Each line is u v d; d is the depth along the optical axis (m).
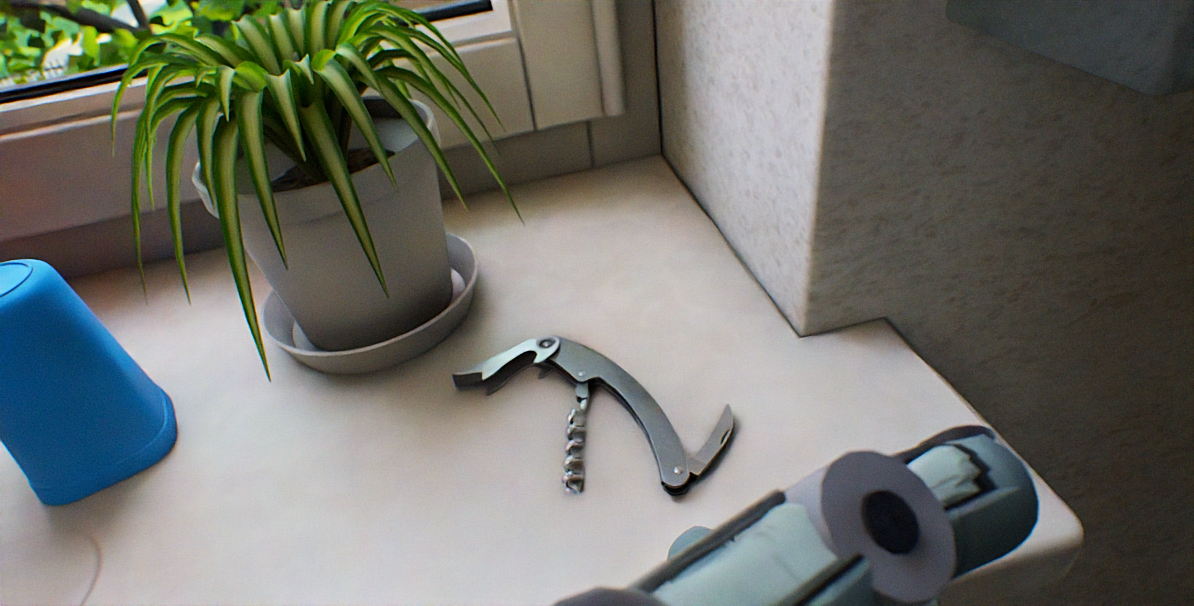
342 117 0.325
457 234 0.474
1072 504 0.507
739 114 0.368
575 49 0.458
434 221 0.359
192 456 0.333
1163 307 0.395
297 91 0.300
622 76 0.467
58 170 0.436
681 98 0.465
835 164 0.294
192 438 0.343
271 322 0.384
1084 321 0.388
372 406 0.344
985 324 0.373
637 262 0.417
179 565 0.282
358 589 0.262
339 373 0.367
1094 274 0.367
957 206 0.321
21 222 0.450
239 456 0.328
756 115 0.346
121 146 0.436
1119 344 0.407
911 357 0.323
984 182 0.316
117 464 0.321
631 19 0.475
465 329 0.386
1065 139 0.311
